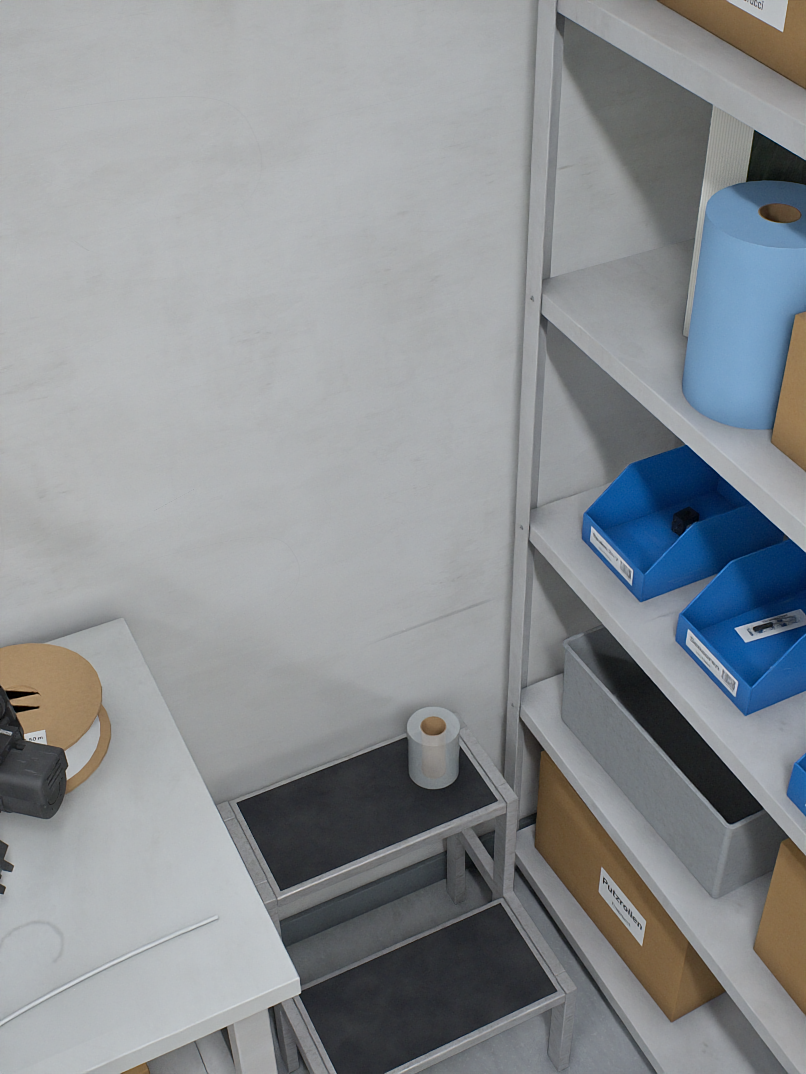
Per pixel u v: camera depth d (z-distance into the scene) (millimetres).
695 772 2095
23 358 1540
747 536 1858
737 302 1404
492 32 1566
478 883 2545
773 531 1878
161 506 1752
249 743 2098
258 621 1953
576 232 1796
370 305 1715
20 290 1491
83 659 1647
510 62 1600
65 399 1596
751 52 1303
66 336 1549
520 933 2188
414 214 1665
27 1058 1331
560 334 1890
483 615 2171
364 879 2455
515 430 1961
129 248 1520
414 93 1567
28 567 1714
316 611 1994
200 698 1991
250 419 1735
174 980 1393
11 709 1408
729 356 1446
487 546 2080
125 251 1520
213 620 1911
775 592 1817
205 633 1919
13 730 1409
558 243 1794
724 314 1422
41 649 1662
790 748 1639
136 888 1479
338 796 2100
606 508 1921
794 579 1819
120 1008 1370
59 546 1716
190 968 1403
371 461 1870
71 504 1687
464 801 2089
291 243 1610
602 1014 2338
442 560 2052
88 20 1355
